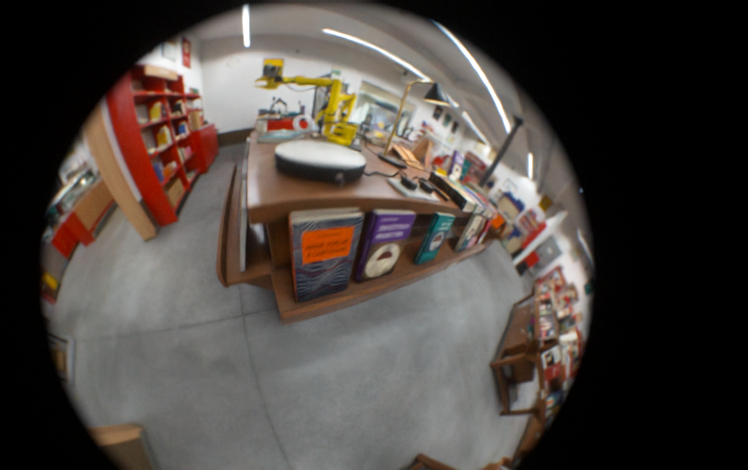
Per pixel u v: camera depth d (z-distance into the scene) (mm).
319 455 530
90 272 686
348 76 2082
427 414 677
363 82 2316
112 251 960
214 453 411
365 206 294
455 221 559
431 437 557
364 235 866
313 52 1296
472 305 1256
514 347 706
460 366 880
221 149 2999
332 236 282
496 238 1235
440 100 200
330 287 388
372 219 315
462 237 559
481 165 3691
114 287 768
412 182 305
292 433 605
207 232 1299
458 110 2327
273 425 618
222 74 1251
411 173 474
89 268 699
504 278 1762
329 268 339
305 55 1365
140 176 694
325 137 601
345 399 756
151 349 661
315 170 251
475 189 1311
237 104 2214
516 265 2259
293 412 683
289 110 2866
